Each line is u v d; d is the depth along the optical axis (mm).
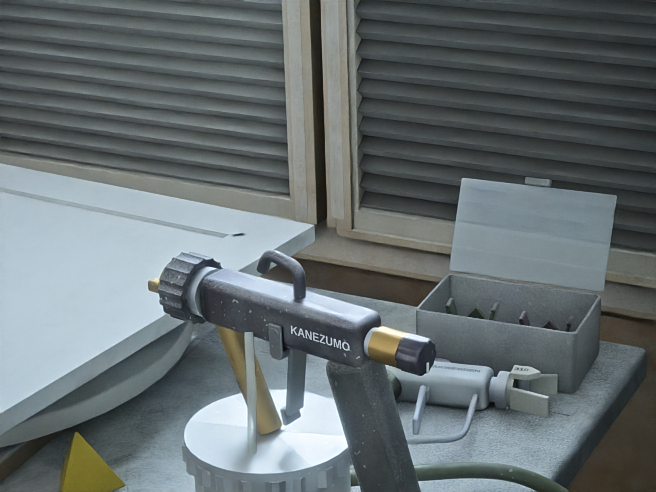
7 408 1099
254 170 1827
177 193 1888
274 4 1733
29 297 1295
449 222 1726
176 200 1497
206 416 1023
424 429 1288
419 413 1268
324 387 1365
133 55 1863
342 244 1823
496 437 1271
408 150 1721
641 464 1784
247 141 1828
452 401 1315
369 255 1811
